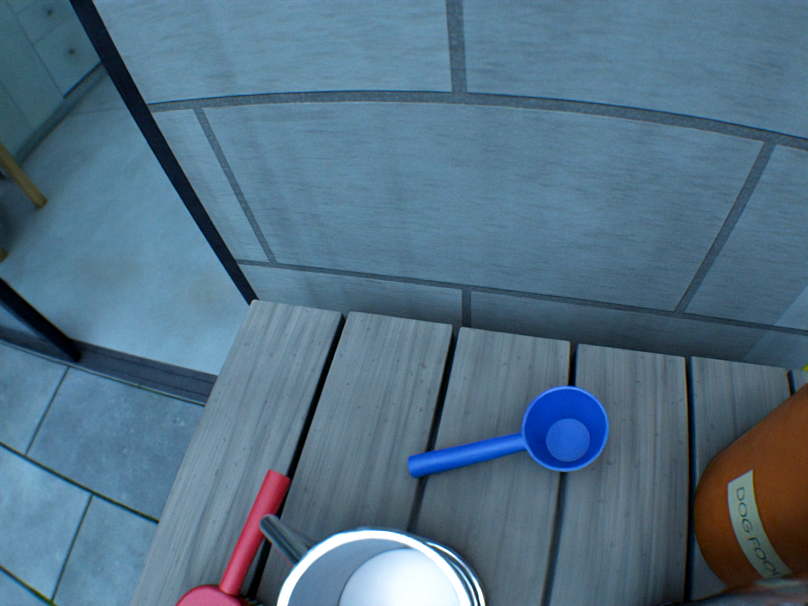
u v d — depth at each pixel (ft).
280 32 0.865
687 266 1.117
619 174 0.955
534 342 1.189
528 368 1.151
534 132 0.932
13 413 3.751
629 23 0.682
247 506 1.044
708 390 1.038
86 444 3.484
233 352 1.296
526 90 0.855
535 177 1.031
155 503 3.143
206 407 1.208
